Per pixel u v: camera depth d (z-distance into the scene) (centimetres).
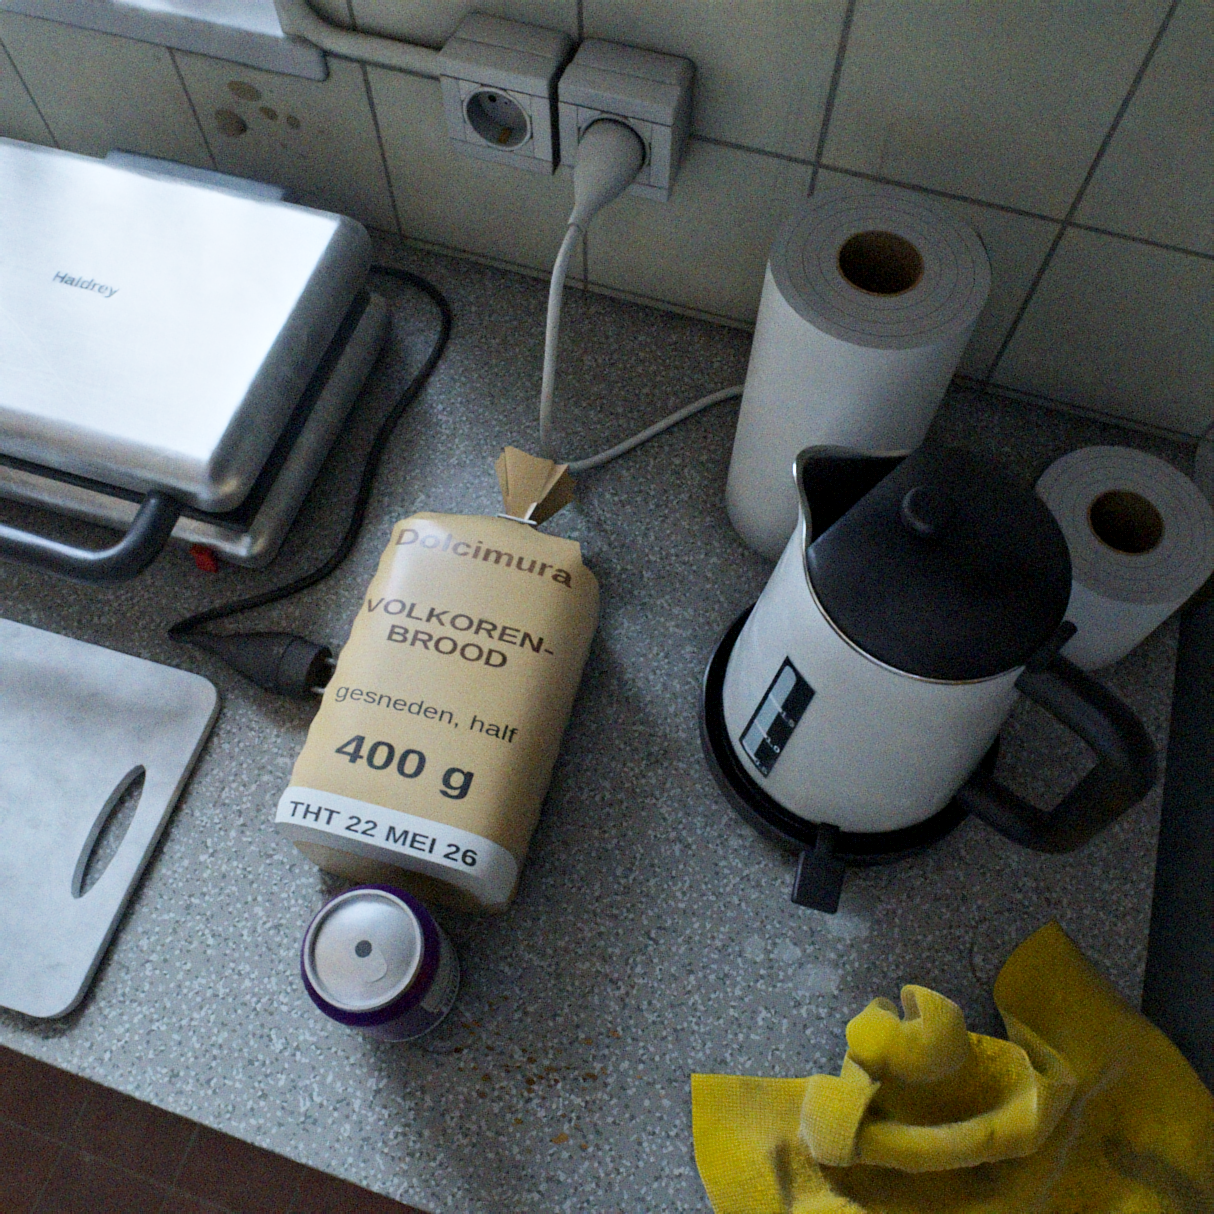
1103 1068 55.9
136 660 67.8
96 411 63.0
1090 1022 57.4
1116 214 62.5
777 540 69.8
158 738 65.4
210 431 62.4
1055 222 64.3
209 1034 58.9
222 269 68.0
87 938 60.1
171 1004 59.6
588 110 62.5
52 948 59.9
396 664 57.6
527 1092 57.6
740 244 73.8
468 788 54.7
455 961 57.7
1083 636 64.5
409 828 53.6
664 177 65.0
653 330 81.2
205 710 66.3
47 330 65.8
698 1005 59.7
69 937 60.2
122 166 72.5
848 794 56.4
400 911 51.1
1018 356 74.5
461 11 64.7
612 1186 55.7
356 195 81.8
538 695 57.7
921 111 60.8
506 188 76.2
